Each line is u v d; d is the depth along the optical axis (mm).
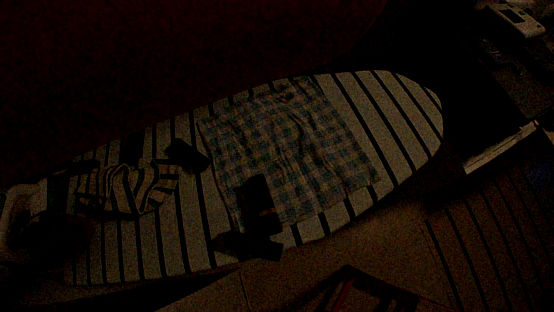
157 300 432
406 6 451
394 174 333
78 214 368
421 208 1044
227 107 441
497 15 316
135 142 381
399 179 327
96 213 360
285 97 438
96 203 325
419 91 406
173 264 307
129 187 314
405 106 393
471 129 395
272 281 988
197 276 996
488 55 313
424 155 339
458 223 954
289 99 421
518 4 438
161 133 438
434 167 546
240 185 360
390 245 985
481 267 806
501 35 326
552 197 846
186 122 443
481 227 908
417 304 332
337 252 1016
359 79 439
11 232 402
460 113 418
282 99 436
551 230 754
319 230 309
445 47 400
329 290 928
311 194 336
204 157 369
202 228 332
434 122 366
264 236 314
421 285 851
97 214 359
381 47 578
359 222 1072
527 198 899
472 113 381
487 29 355
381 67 669
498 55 308
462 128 423
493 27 338
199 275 1037
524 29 279
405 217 1039
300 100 429
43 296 419
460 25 387
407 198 735
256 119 416
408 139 358
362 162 349
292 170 360
